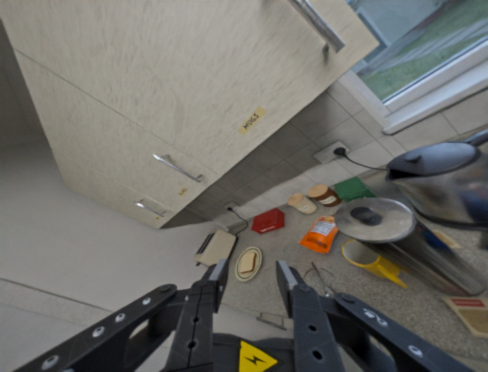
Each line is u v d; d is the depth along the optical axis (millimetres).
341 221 255
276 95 261
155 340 61
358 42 196
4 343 543
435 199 286
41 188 786
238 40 223
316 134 547
